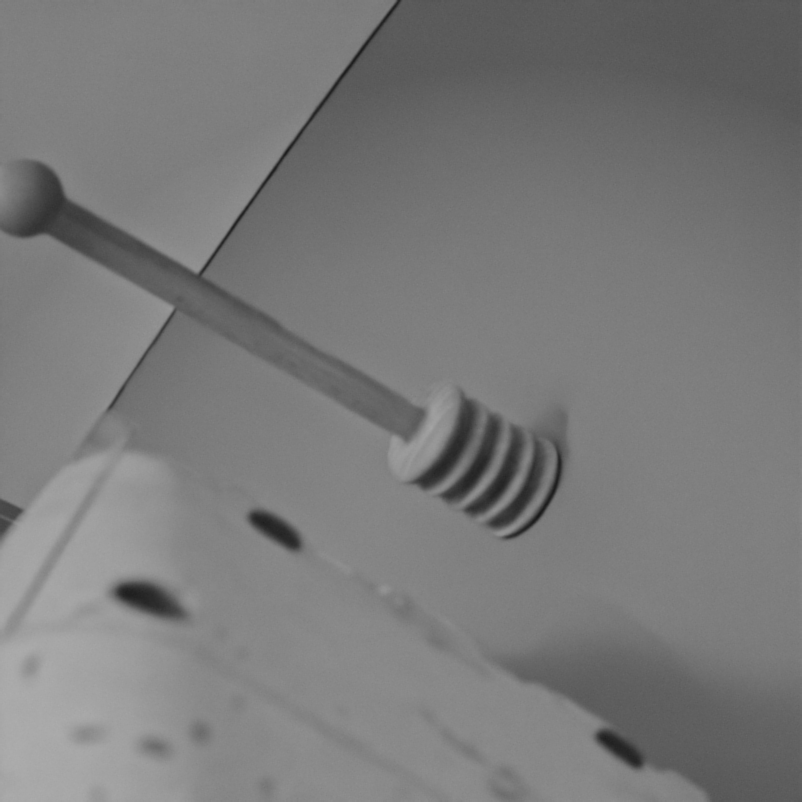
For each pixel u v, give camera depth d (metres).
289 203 0.454
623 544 0.236
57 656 0.084
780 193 0.238
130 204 0.480
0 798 0.074
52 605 0.090
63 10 0.428
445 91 0.382
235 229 0.492
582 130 0.306
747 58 0.263
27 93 0.444
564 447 0.262
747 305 0.233
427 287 0.338
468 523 0.279
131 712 0.080
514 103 0.341
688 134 0.269
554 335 0.281
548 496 0.258
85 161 0.465
